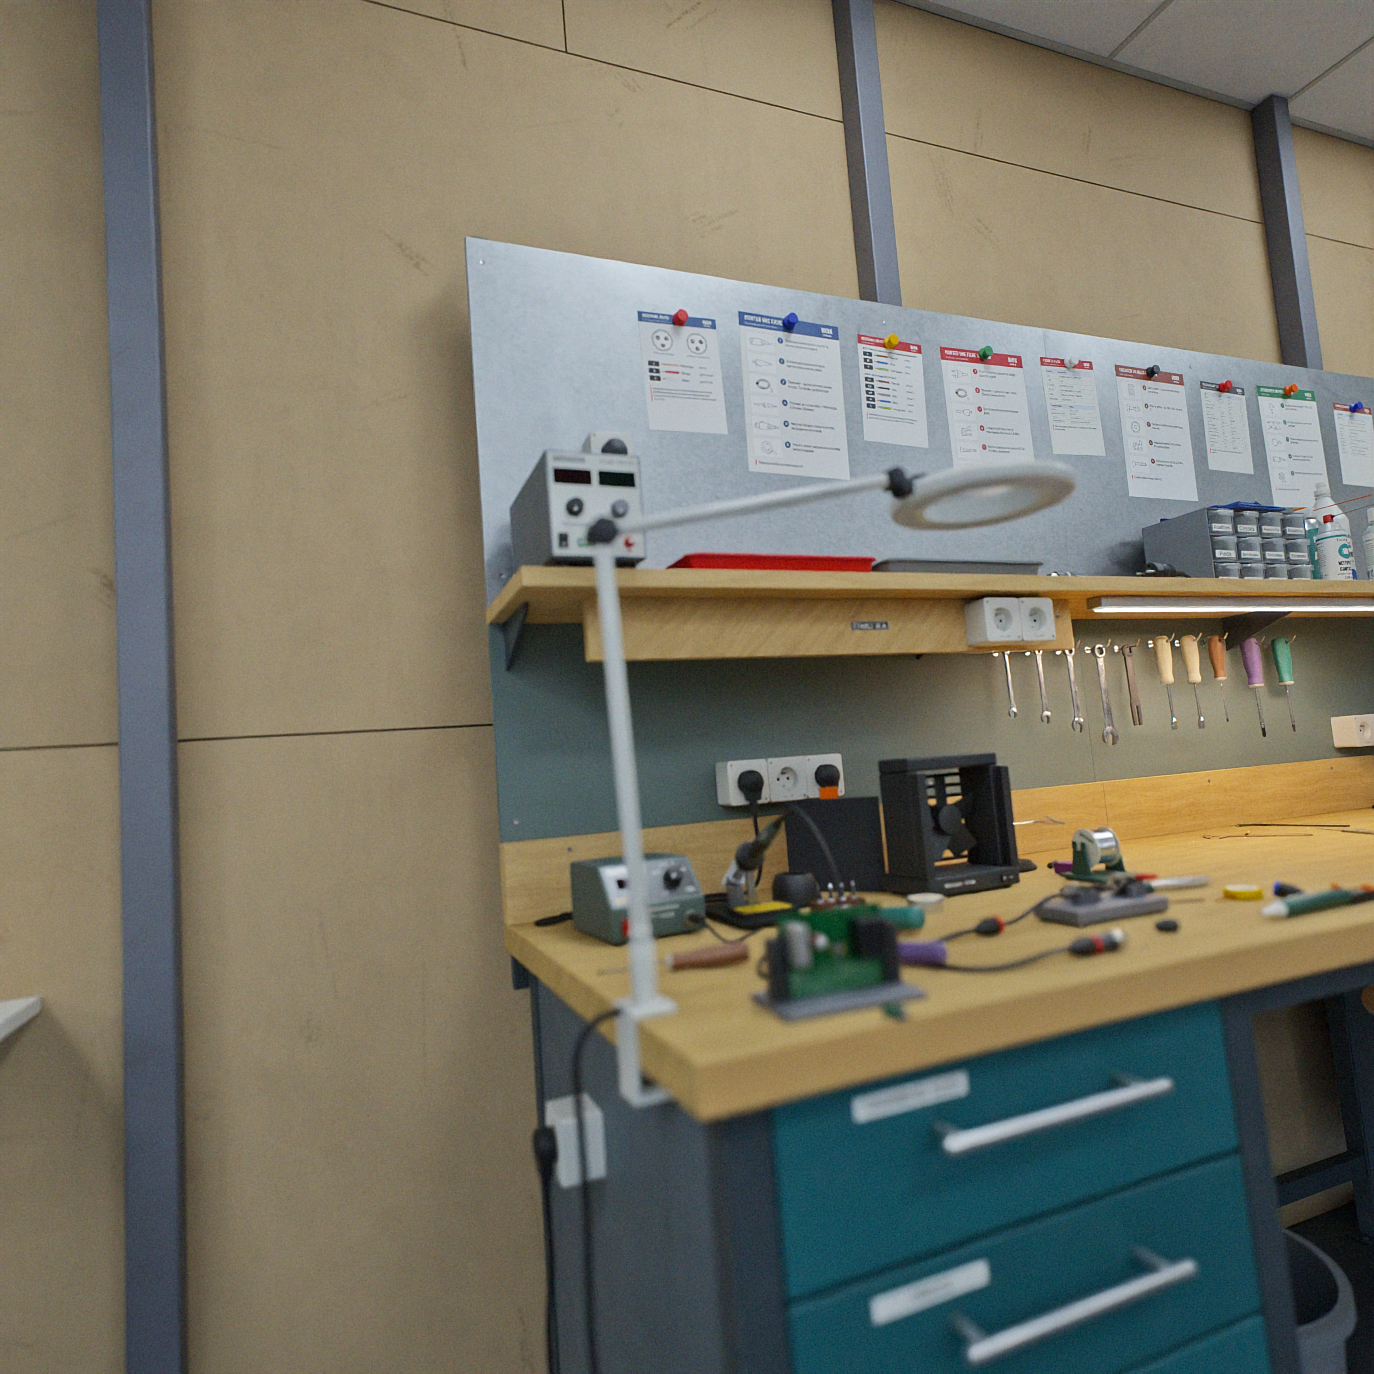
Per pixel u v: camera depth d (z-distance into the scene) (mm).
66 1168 1134
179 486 1269
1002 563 1419
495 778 1393
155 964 1142
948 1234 710
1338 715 2056
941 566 1373
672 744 1415
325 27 1424
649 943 756
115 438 1192
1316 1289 1204
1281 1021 2002
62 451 1219
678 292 1512
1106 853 1268
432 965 1326
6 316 1213
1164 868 1341
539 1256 1339
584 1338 1074
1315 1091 2017
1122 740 1791
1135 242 2108
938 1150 715
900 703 1594
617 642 778
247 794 1257
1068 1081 772
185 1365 1137
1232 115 2301
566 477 1107
